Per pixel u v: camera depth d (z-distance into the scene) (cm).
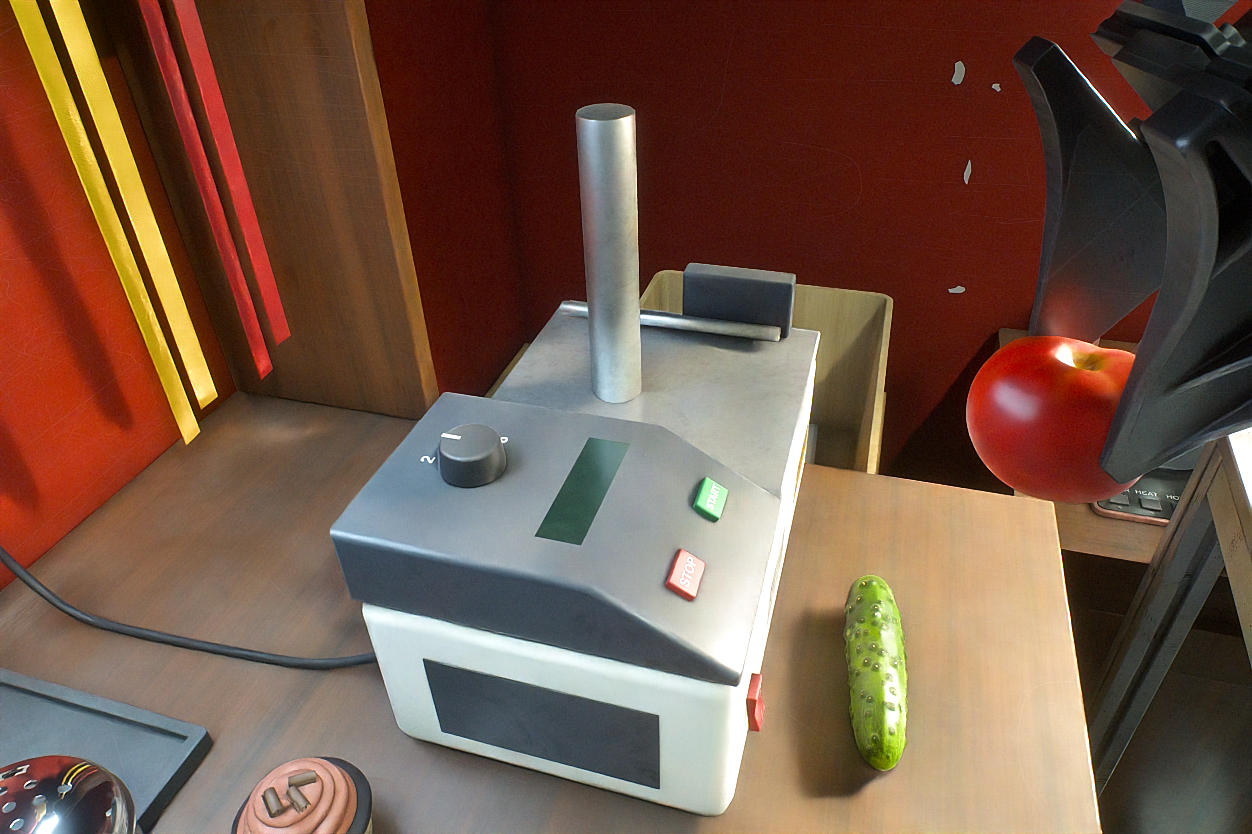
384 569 38.5
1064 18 96.4
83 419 63.1
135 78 61.4
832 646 52.8
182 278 70.2
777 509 44.2
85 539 62.3
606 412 51.7
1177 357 24.9
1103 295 31.6
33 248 57.3
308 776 39.9
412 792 45.7
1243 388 25.4
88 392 63.2
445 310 115.0
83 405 62.9
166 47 51.4
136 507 65.1
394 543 37.7
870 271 120.3
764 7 104.8
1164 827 105.4
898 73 104.7
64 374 61.0
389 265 64.5
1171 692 92.7
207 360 74.3
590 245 46.8
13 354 57.1
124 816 31.5
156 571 59.5
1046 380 28.4
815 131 111.5
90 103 44.2
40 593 54.6
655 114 116.3
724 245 124.5
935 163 109.5
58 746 47.5
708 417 51.0
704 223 123.4
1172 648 78.9
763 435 49.4
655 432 43.8
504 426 44.5
